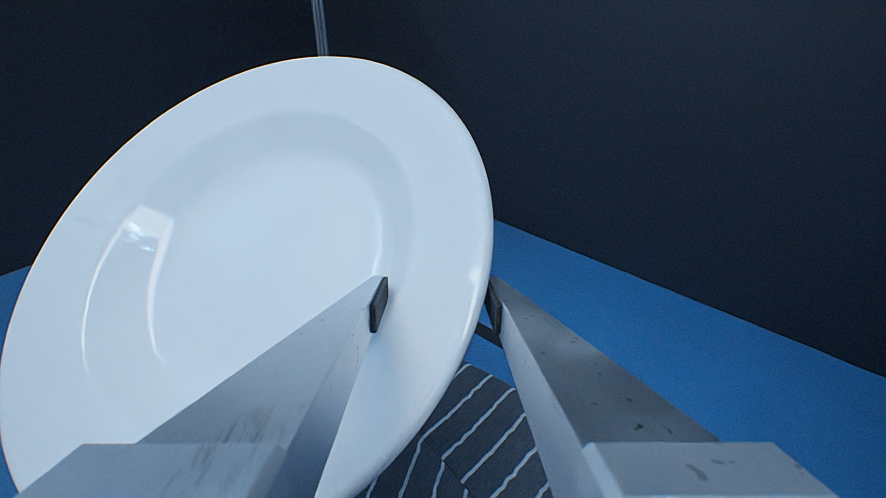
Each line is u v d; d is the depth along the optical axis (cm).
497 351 53.6
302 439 5.9
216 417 6.0
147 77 63.8
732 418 47.6
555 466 6.6
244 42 74.1
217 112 21.0
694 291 64.9
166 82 66.3
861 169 46.2
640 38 52.8
